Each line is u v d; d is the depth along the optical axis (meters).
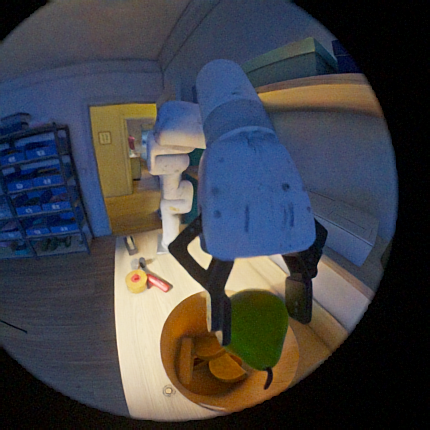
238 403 0.102
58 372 0.576
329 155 0.339
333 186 0.340
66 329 0.974
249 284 0.613
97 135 3.327
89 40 0.971
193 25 0.816
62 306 1.192
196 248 0.877
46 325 0.950
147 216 2.984
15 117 1.172
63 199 1.713
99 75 1.564
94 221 2.277
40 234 1.669
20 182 1.357
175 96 1.095
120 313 0.512
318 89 0.179
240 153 0.115
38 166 1.723
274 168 0.109
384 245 0.152
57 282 1.466
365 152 0.223
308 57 0.166
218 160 0.116
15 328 0.784
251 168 0.110
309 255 0.094
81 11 0.565
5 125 1.159
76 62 1.325
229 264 0.098
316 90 0.187
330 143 0.327
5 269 1.444
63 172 1.501
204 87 0.156
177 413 0.176
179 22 0.857
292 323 0.392
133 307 0.541
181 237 0.114
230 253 0.095
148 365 0.331
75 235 2.243
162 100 1.520
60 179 1.534
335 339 0.222
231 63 0.148
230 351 0.088
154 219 2.871
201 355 0.311
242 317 0.093
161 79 1.807
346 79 0.112
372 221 0.175
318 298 0.369
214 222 0.102
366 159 0.224
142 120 7.145
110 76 1.611
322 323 0.302
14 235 1.533
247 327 0.086
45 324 0.956
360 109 0.174
